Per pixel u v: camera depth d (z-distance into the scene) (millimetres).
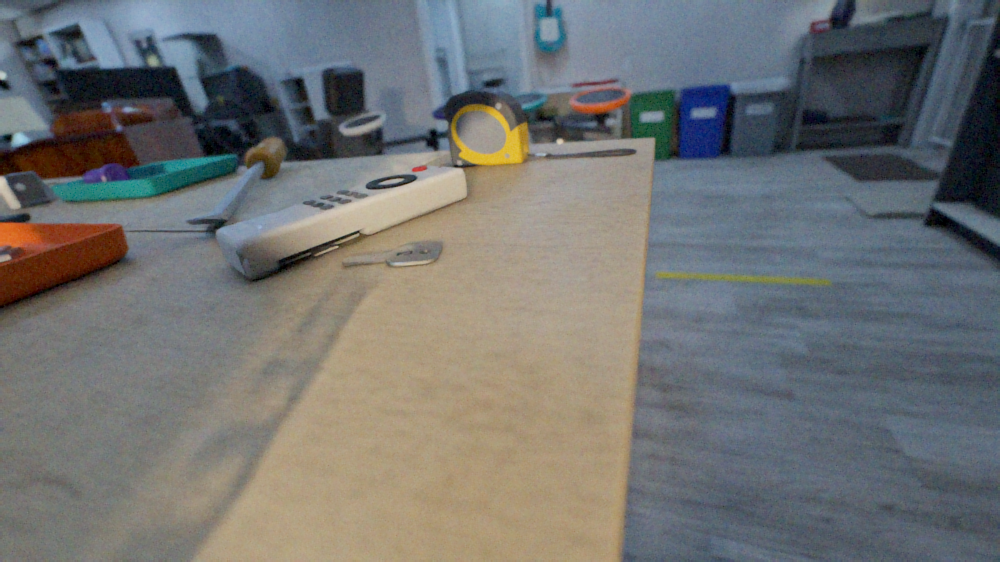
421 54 4013
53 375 148
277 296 186
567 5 3411
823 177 2514
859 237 1748
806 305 1362
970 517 730
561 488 85
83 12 5219
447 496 86
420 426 105
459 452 96
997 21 1422
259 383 129
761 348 1202
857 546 713
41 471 107
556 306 149
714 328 1315
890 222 1840
